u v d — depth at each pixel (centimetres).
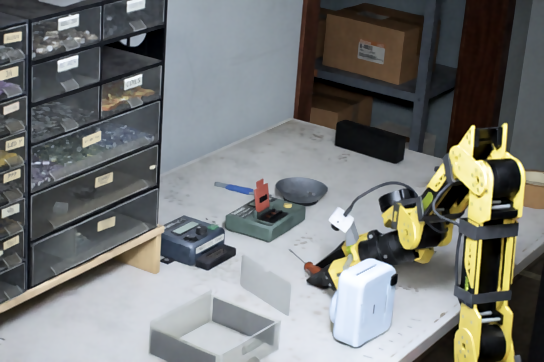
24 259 192.5
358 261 218.0
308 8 303.5
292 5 299.4
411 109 465.6
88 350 197.9
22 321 204.9
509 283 194.7
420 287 226.6
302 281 225.5
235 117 291.1
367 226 250.1
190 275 224.6
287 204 247.5
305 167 277.5
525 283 407.8
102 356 196.5
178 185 262.9
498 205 190.5
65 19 186.2
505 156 193.3
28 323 204.5
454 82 436.6
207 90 278.6
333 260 226.5
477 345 193.5
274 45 297.3
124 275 222.8
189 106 274.4
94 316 208.2
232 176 269.6
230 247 232.7
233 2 278.3
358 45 429.8
